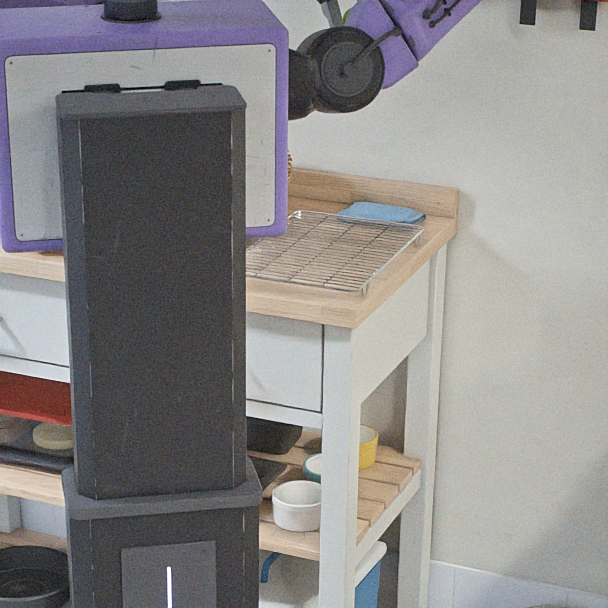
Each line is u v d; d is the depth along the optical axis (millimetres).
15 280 2787
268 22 2039
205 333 2049
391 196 2906
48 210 2070
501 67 2758
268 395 2684
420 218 2864
